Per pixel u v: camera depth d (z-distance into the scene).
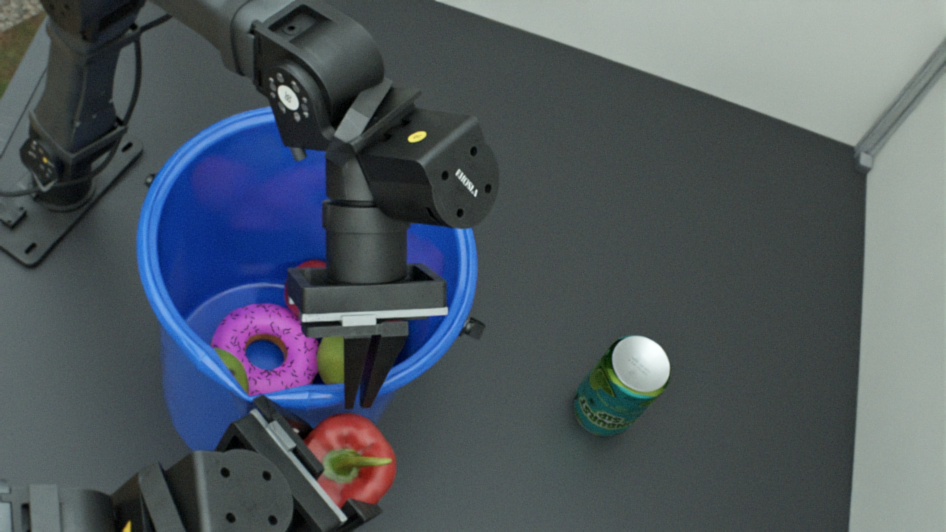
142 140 1.327
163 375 1.133
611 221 1.436
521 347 1.326
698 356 1.378
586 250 1.407
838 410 1.392
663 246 1.438
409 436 1.244
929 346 1.272
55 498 0.728
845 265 1.497
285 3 0.824
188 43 1.404
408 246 1.143
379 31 1.484
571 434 1.292
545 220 1.413
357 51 0.811
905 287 1.371
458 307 1.019
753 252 1.468
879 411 1.340
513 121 1.469
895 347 1.351
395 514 1.201
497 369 1.306
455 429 1.261
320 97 0.801
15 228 1.227
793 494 1.324
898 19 1.401
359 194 0.852
